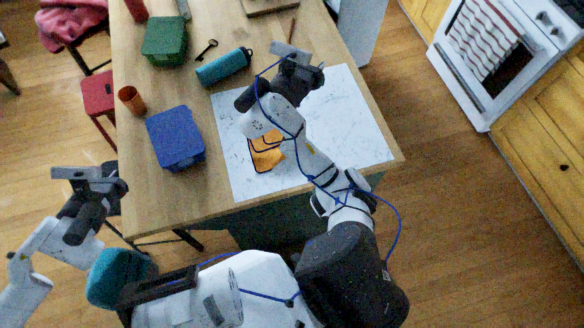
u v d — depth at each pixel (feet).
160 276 1.175
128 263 4.946
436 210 6.299
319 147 3.532
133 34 4.378
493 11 5.432
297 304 1.443
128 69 4.093
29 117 7.455
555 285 5.649
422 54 8.161
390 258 5.899
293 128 2.114
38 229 1.891
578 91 4.824
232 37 4.324
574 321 5.390
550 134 5.437
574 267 5.780
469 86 6.746
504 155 6.779
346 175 2.312
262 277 1.486
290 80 2.291
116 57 4.190
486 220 6.193
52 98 7.698
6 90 7.830
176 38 3.984
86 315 5.543
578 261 5.767
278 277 1.495
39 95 7.745
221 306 1.087
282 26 4.406
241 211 3.569
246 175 3.392
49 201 6.505
